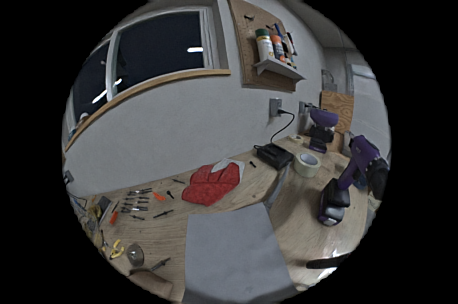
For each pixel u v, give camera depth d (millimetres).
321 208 127
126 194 237
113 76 142
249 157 433
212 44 272
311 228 106
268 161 361
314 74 530
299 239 98
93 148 137
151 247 93
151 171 332
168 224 172
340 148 357
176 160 367
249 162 388
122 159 246
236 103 373
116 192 229
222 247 127
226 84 321
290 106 524
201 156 409
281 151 366
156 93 233
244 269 72
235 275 61
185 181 332
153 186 303
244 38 218
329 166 256
